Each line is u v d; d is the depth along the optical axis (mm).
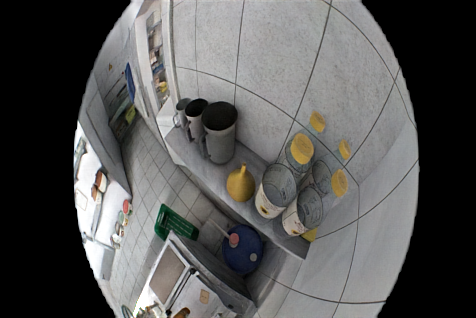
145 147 1866
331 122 233
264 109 342
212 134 338
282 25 155
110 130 1144
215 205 1670
